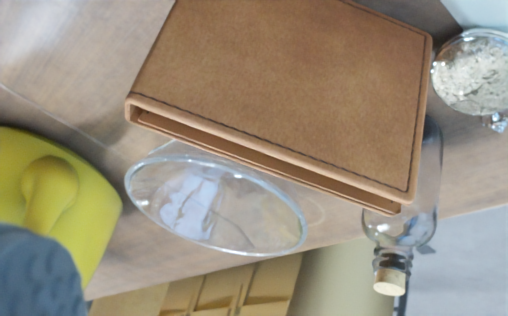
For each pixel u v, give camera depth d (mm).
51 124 393
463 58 222
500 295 2639
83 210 412
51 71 331
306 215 417
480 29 215
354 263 570
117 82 324
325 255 539
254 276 565
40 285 55
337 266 549
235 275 598
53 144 406
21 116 394
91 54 306
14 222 370
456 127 280
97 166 436
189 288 673
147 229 537
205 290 635
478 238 2188
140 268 667
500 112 261
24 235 53
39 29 297
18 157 388
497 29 218
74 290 63
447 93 238
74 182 383
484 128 275
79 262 412
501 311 2822
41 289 54
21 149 392
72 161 410
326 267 536
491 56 216
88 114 366
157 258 613
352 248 575
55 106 368
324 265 534
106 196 437
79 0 268
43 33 299
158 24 270
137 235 561
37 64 328
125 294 1583
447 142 293
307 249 476
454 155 301
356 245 580
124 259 650
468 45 217
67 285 63
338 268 550
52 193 358
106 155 415
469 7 212
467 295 2744
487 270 2428
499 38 211
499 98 230
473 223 2093
